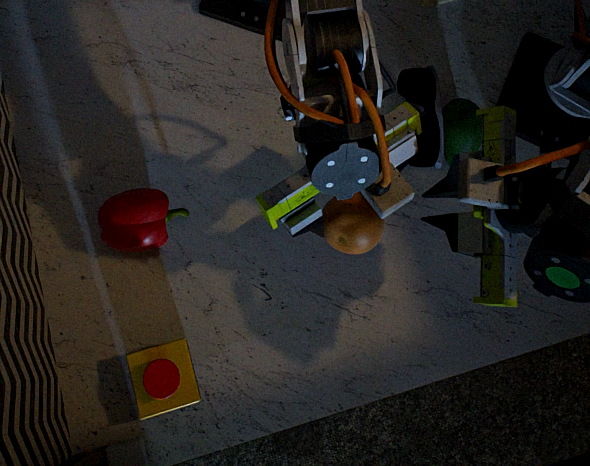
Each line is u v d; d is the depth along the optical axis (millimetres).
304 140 647
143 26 1058
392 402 1534
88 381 893
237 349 907
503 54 1047
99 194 973
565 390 1544
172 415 881
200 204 969
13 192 908
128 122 1007
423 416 1525
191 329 915
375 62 640
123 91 1023
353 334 914
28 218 958
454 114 961
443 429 1517
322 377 897
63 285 932
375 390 892
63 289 930
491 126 757
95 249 948
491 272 710
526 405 1534
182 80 1029
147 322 917
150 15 1064
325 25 648
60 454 803
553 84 918
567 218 593
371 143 648
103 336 911
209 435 873
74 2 1070
